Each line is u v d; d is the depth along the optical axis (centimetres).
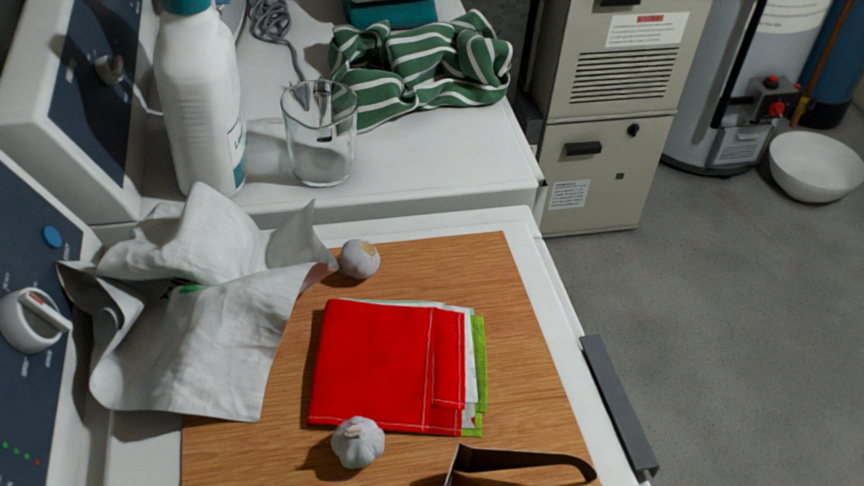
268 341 80.2
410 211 110.6
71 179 95.3
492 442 78.9
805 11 220.3
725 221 247.9
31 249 83.6
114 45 116.2
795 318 220.2
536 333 89.3
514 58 204.8
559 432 80.2
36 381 75.7
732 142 250.4
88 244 94.4
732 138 249.1
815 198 248.5
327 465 76.0
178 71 91.7
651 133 215.3
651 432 190.8
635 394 198.5
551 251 233.6
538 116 206.6
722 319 218.3
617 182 226.2
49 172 94.0
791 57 231.8
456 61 125.1
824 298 226.4
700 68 238.2
